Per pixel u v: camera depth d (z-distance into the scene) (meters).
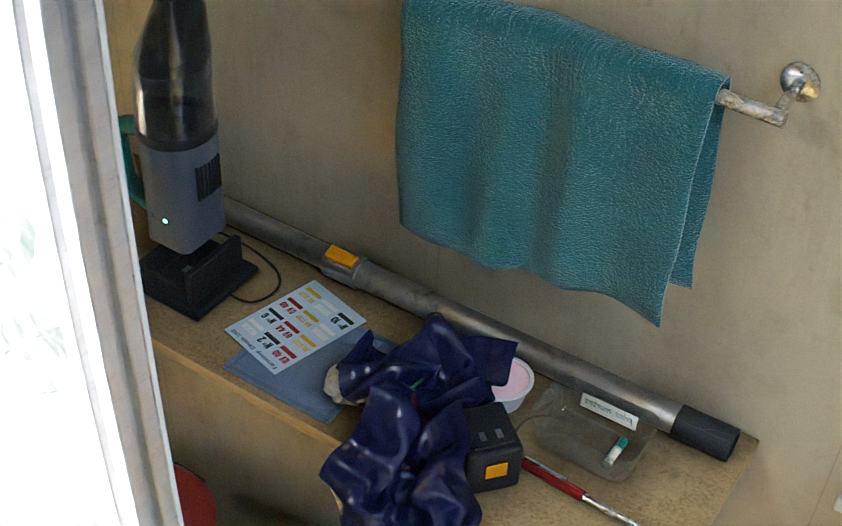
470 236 1.286
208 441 2.073
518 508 1.254
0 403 1.043
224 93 1.549
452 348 1.352
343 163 1.490
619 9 1.144
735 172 1.166
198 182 1.375
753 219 1.183
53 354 0.925
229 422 1.994
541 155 1.188
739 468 1.298
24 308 0.912
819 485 1.317
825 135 1.084
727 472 1.294
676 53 1.133
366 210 1.512
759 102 1.023
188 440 2.115
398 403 1.256
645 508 1.255
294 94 1.474
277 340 1.439
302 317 1.470
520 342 1.398
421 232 1.323
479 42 1.140
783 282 1.202
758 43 1.075
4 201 0.841
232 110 1.558
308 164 1.528
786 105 1.028
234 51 1.494
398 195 1.321
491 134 1.199
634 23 1.143
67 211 0.720
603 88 1.089
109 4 1.588
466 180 1.258
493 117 1.186
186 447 2.134
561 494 1.269
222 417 1.998
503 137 1.189
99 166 0.721
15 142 0.789
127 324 0.805
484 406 1.273
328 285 1.520
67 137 0.685
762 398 1.300
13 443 1.076
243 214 1.572
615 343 1.387
